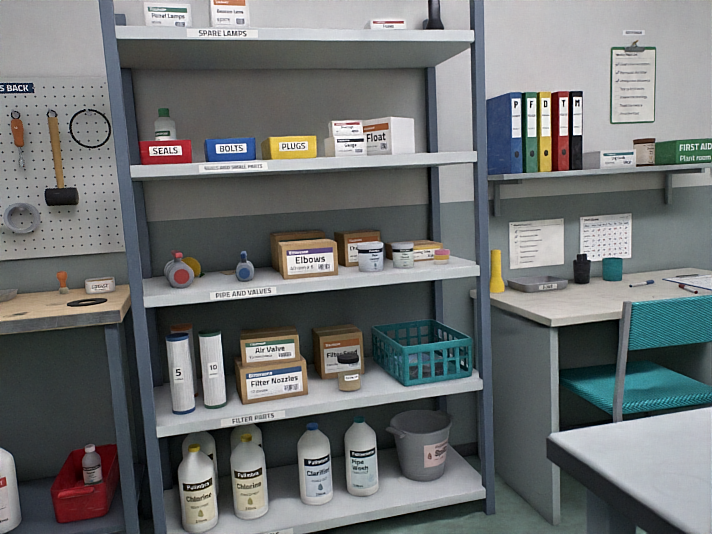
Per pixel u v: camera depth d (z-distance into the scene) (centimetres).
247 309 229.4
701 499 57.4
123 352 219.8
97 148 208.1
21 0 198.8
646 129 264.3
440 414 232.1
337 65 219.3
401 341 246.9
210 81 216.4
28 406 213.9
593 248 264.2
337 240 222.2
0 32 198.4
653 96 262.7
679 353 235.6
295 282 187.5
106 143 208.7
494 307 233.2
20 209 199.7
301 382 201.1
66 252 209.5
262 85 221.1
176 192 217.9
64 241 209.0
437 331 236.9
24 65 201.2
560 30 248.5
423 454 217.2
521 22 243.8
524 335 213.1
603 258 257.0
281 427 238.3
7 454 182.1
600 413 275.8
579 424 273.2
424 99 237.3
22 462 215.6
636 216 268.3
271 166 181.2
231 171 178.4
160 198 216.8
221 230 223.5
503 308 224.2
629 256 269.3
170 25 175.9
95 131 207.4
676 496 58.1
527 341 211.5
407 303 245.6
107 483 187.7
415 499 208.7
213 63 204.8
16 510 183.0
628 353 263.7
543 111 227.5
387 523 212.9
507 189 250.9
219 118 218.7
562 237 259.7
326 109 228.0
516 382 221.6
